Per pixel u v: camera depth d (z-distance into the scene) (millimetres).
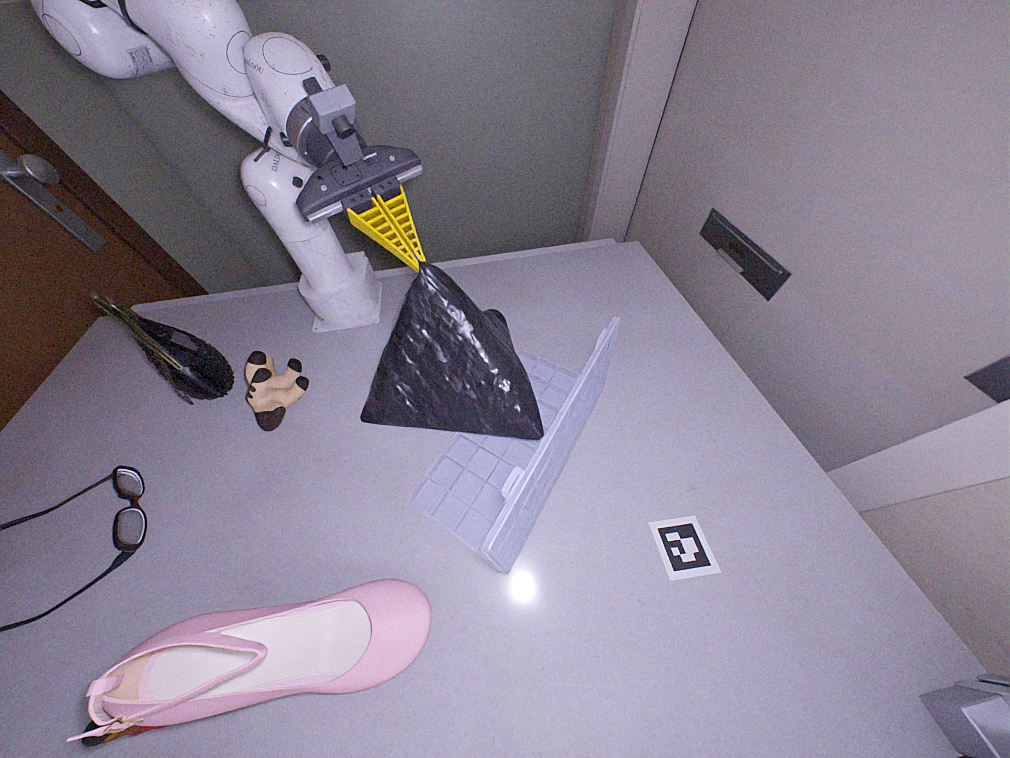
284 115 322
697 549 371
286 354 579
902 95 483
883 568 354
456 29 887
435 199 1239
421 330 389
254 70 312
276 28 831
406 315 386
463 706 302
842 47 544
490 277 692
